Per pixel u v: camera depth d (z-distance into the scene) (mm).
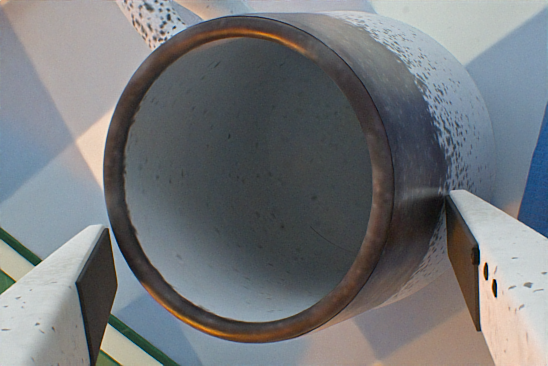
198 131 297
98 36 382
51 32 391
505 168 323
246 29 239
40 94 396
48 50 393
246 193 326
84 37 385
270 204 333
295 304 278
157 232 272
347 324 350
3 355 182
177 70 262
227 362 371
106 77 382
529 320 176
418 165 241
